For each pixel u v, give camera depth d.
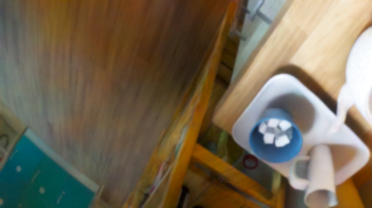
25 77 2.368
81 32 1.740
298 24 0.340
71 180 2.988
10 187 2.517
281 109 0.398
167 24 1.493
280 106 0.428
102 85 1.996
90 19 1.645
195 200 0.834
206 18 1.393
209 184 0.750
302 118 0.426
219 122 0.503
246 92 0.441
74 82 2.101
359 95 0.287
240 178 0.757
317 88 0.387
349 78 0.309
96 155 2.716
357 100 0.298
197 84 1.326
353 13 0.296
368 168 0.441
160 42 1.584
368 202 0.447
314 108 0.405
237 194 0.763
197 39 1.489
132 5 1.486
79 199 2.919
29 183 2.681
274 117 0.380
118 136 2.335
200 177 0.743
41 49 2.005
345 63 0.343
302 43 0.354
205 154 0.747
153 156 1.889
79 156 2.903
